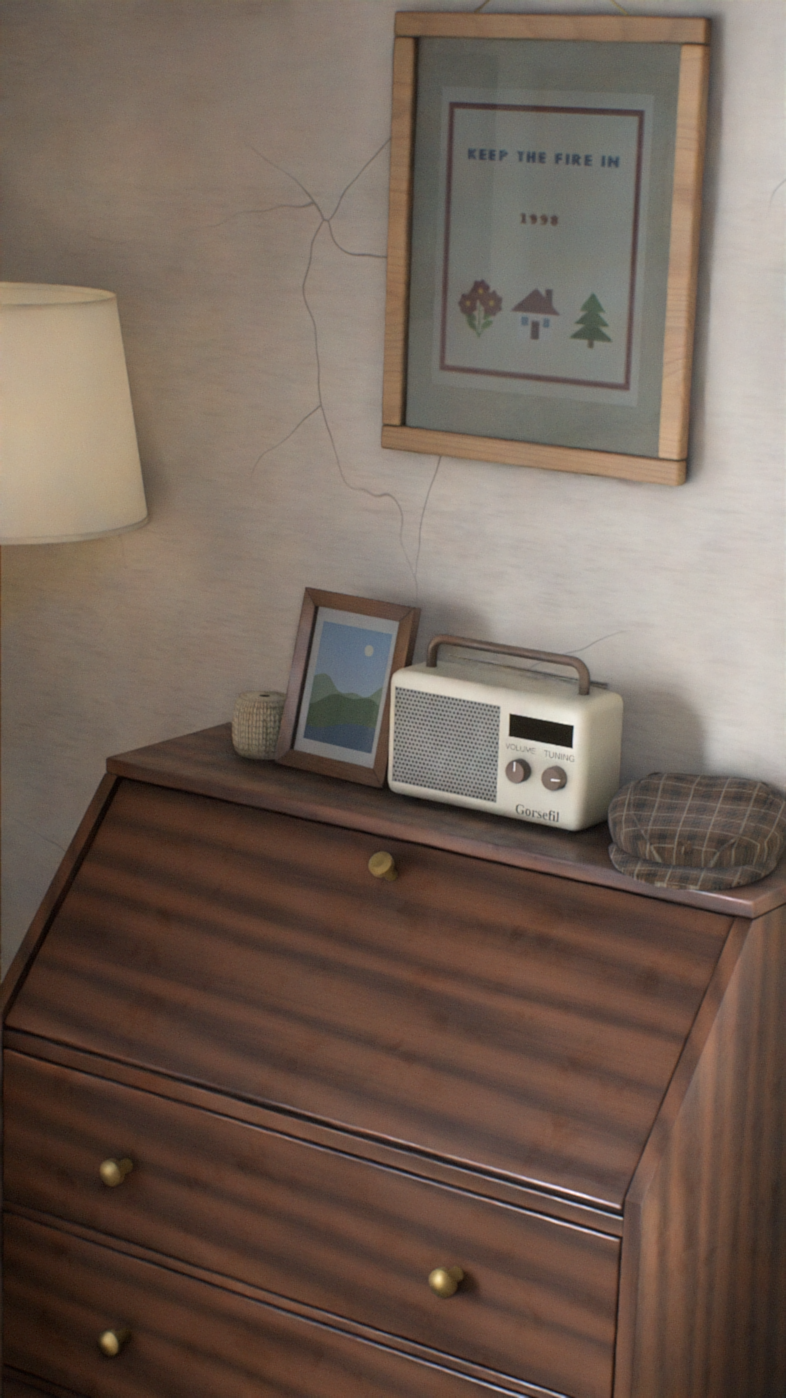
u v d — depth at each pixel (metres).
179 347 3.321
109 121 3.324
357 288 3.155
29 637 3.550
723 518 2.932
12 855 3.639
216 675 3.381
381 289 3.136
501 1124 2.727
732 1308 2.824
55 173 3.388
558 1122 2.700
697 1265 2.735
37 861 3.616
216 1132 2.911
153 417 3.365
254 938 2.977
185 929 3.024
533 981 2.795
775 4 2.789
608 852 2.861
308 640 3.149
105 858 3.126
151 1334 3.021
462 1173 2.729
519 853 2.862
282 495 3.270
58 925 3.106
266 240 3.217
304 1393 2.904
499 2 2.979
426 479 3.143
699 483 2.943
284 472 3.262
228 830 3.069
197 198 3.265
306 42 3.130
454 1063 2.786
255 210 3.218
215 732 3.312
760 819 2.819
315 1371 2.889
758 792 2.868
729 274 2.875
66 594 3.499
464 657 3.047
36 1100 3.061
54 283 3.420
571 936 2.803
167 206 3.294
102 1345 3.017
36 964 3.091
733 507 2.923
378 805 3.012
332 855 2.988
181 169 3.271
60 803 3.574
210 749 3.230
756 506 2.906
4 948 3.679
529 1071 2.743
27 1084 3.065
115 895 3.092
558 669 3.083
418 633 3.189
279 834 3.035
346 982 2.895
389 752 3.038
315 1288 2.869
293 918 2.967
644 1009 2.723
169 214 3.294
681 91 2.837
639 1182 2.621
